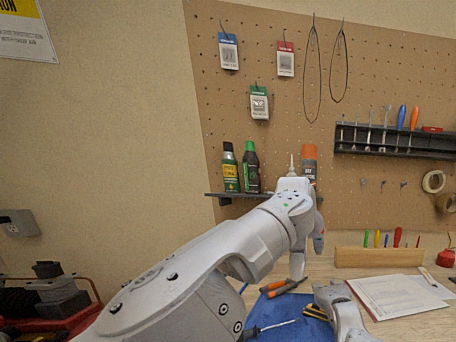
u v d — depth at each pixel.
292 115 0.690
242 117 0.675
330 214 0.833
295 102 0.678
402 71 0.683
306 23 0.609
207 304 0.106
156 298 0.091
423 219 0.893
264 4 0.598
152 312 0.087
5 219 0.667
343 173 0.780
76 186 0.707
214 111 0.660
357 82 0.678
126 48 0.596
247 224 0.151
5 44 0.563
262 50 0.619
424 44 0.663
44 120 0.633
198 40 0.593
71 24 0.565
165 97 0.648
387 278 0.684
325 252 0.917
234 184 0.662
